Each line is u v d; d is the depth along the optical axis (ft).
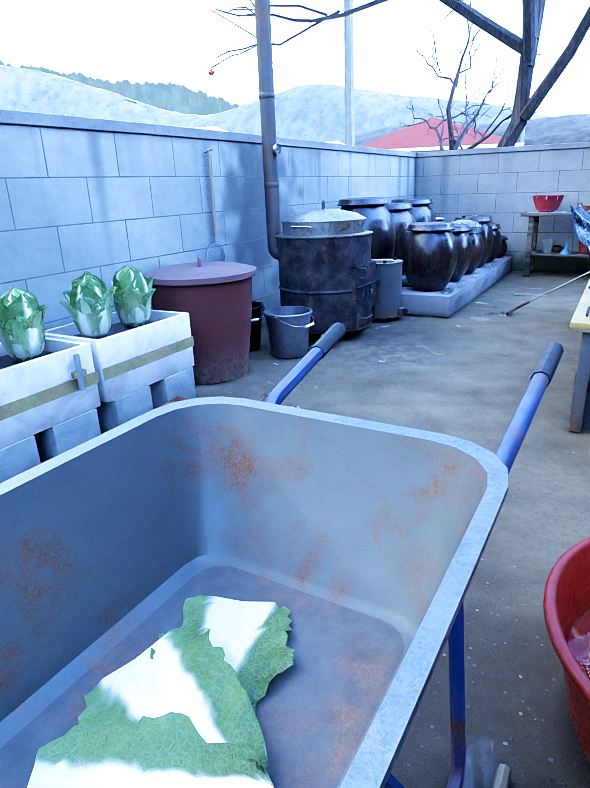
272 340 10.028
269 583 2.647
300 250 10.299
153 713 1.933
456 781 2.724
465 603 4.030
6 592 2.002
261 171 11.614
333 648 2.253
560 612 2.966
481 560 4.499
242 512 2.787
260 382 8.882
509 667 3.463
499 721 3.126
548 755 2.906
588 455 6.108
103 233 8.336
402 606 2.377
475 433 6.763
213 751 1.752
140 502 2.554
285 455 2.655
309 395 8.245
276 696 2.046
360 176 15.799
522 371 8.940
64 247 7.785
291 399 8.122
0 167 6.820
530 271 18.402
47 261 7.584
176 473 2.744
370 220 13.219
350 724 1.925
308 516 2.601
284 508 2.665
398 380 8.735
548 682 3.345
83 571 2.276
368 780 0.980
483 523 1.718
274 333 9.904
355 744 1.853
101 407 7.082
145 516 2.571
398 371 9.172
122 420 7.049
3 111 6.705
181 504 2.757
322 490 2.562
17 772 1.796
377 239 13.319
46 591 2.132
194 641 2.202
